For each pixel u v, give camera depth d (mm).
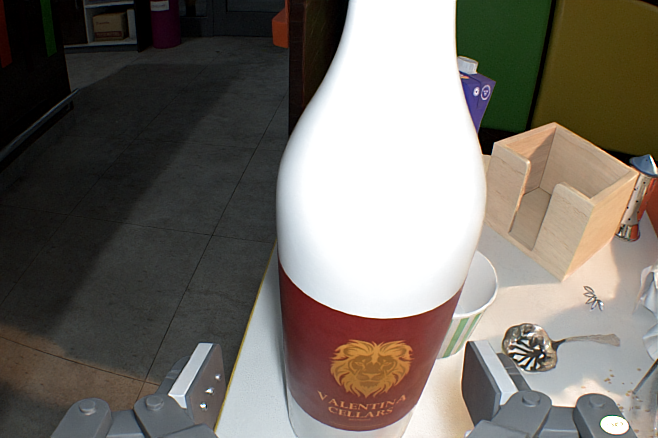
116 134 2166
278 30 764
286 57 3086
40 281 1362
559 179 459
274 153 2038
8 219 1609
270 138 2146
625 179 367
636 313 345
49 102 1991
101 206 1698
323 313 176
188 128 2214
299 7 577
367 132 143
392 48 134
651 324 334
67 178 1849
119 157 1990
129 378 1117
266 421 274
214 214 1683
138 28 3115
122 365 1147
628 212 416
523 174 384
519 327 325
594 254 406
